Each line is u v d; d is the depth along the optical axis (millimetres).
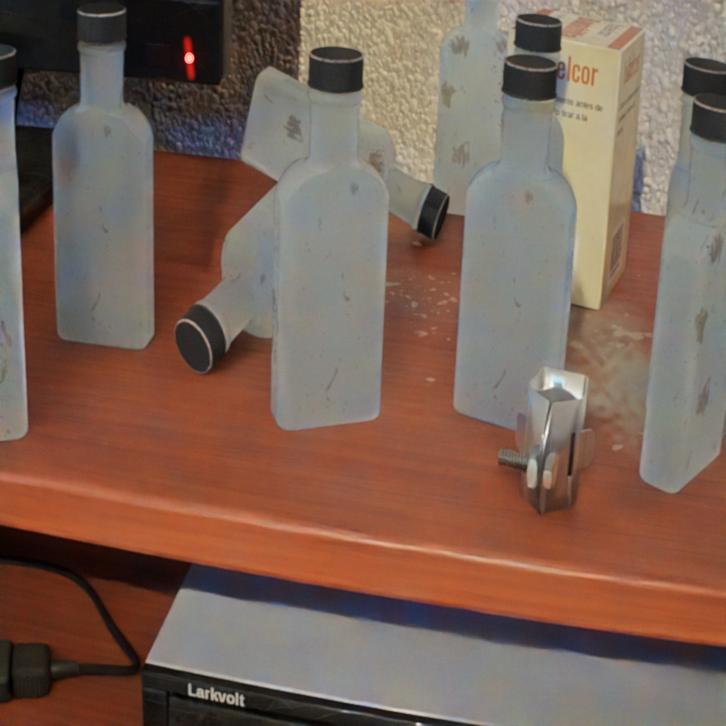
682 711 625
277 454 549
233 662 643
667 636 491
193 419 569
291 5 913
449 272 725
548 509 521
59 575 794
